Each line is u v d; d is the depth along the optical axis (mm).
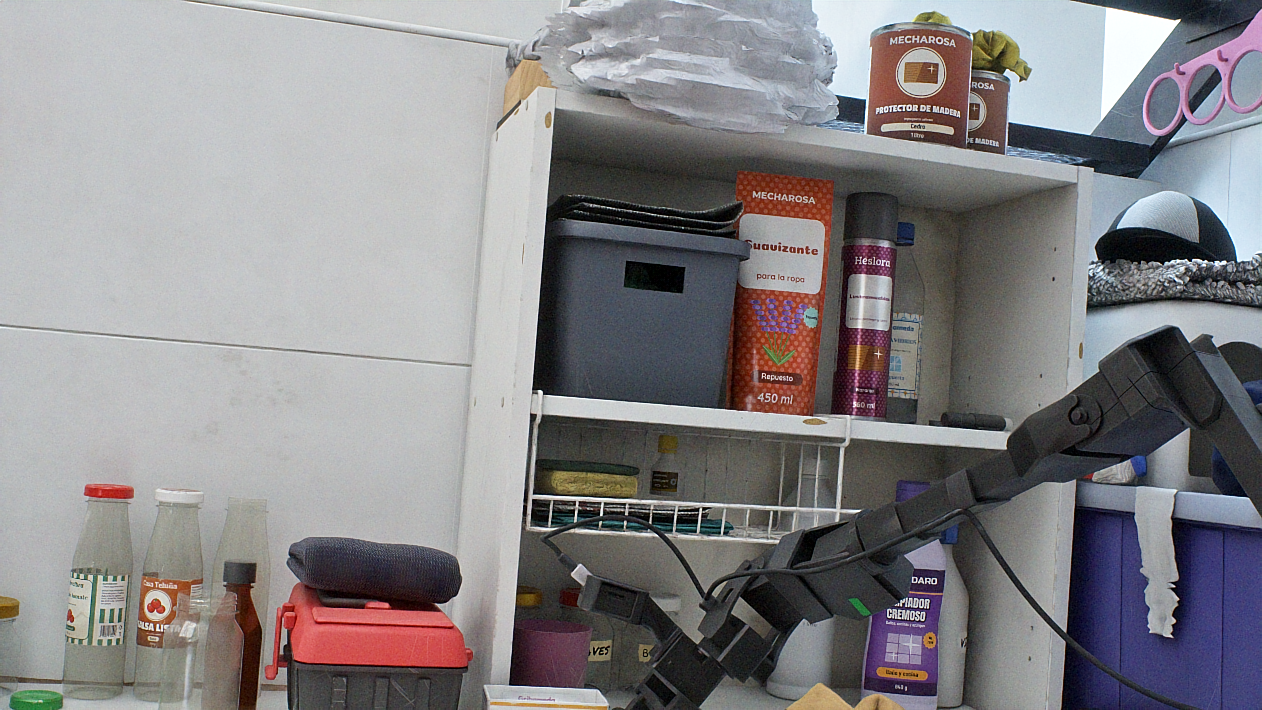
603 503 1259
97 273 1372
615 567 1504
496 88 1492
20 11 1358
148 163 1389
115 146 1380
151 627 1305
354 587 1177
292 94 1431
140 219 1385
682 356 1296
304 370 1427
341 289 1440
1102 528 1380
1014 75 2757
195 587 1324
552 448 1488
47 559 1351
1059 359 1406
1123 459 867
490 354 1361
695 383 1300
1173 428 824
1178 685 1260
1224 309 1348
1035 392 1444
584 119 1288
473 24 1493
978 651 1507
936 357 1621
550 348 1299
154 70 1393
